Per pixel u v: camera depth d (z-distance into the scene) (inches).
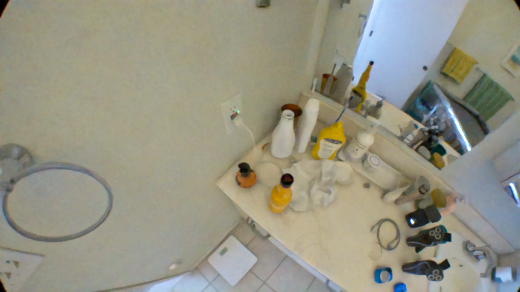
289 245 15.90
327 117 26.06
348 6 12.73
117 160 8.07
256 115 19.84
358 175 21.08
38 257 3.59
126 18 4.50
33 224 3.53
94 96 5.25
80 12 2.77
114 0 3.57
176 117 10.59
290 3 11.82
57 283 4.99
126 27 4.77
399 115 16.85
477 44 5.43
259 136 24.15
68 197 5.62
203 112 12.54
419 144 16.53
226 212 32.43
